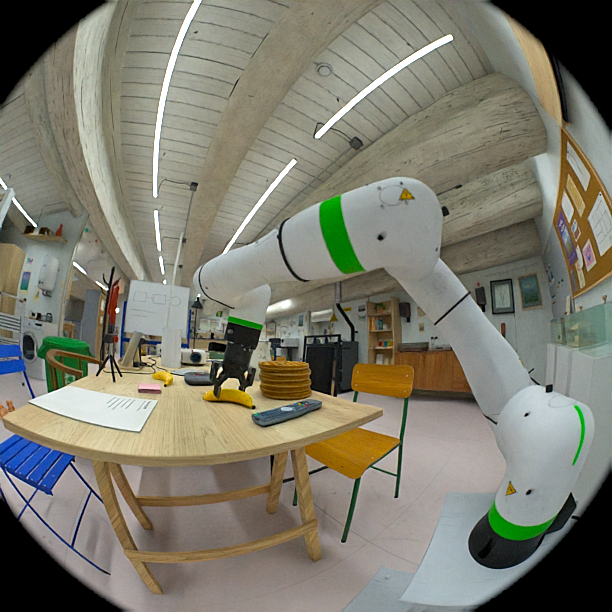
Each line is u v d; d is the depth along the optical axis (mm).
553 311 1088
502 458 621
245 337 526
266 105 611
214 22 277
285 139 1305
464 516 136
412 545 319
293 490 871
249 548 296
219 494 550
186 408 424
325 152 1433
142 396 432
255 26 363
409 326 3120
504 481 98
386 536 424
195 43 392
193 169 1526
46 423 111
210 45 440
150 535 292
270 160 1529
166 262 3765
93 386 371
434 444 1182
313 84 812
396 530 445
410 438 1397
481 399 250
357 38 430
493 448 784
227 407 483
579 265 403
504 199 1073
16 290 1090
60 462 178
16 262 1014
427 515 477
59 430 122
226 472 995
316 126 1111
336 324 4658
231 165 971
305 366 647
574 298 538
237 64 625
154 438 242
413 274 306
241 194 1984
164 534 336
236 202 2120
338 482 938
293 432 356
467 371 286
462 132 651
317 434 350
